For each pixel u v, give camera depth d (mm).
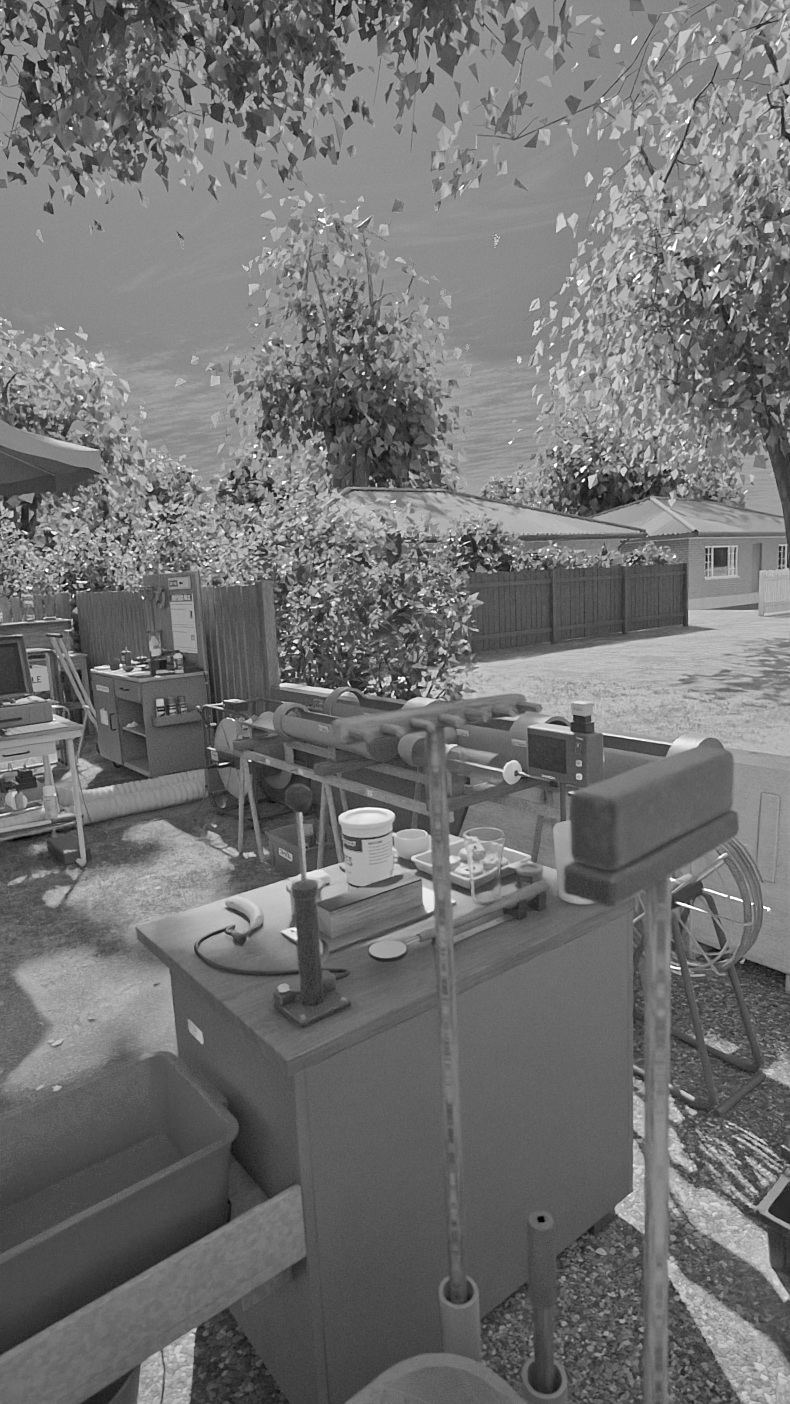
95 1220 1124
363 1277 1329
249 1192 1354
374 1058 1297
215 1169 1243
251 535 6916
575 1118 1658
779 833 2784
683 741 2575
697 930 2977
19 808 4456
